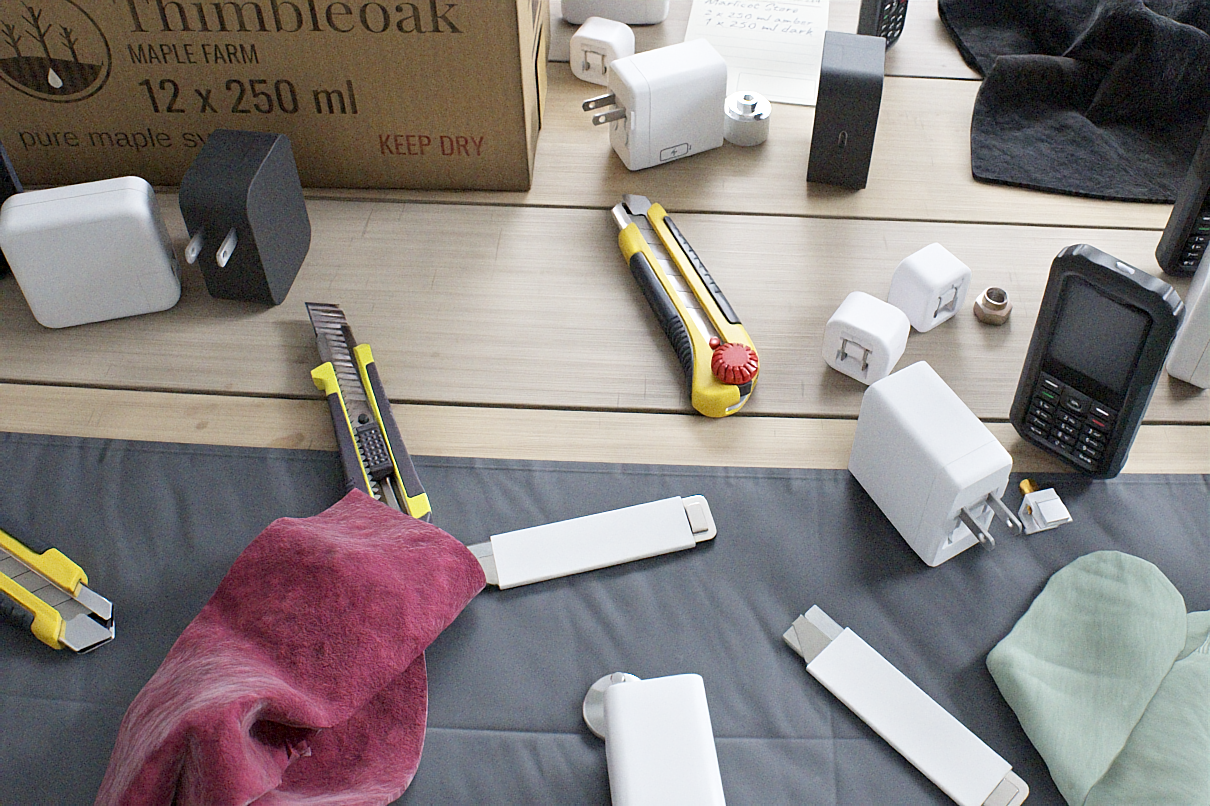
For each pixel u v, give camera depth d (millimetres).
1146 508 563
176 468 551
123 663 474
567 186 724
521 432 582
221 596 479
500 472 562
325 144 687
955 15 870
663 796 384
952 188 742
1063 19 834
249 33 632
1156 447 593
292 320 629
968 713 480
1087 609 516
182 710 408
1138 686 477
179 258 659
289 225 636
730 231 701
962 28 866
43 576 492
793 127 781
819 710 479
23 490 534
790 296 663
